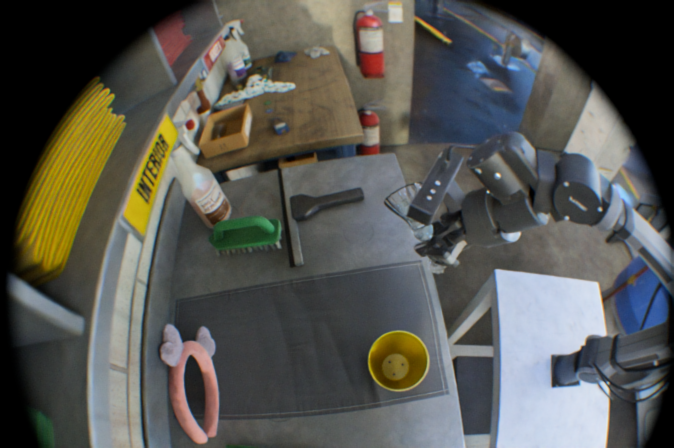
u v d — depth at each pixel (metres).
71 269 0.153
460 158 0.358
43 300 0.099
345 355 0.580
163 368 0.586
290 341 0.599
